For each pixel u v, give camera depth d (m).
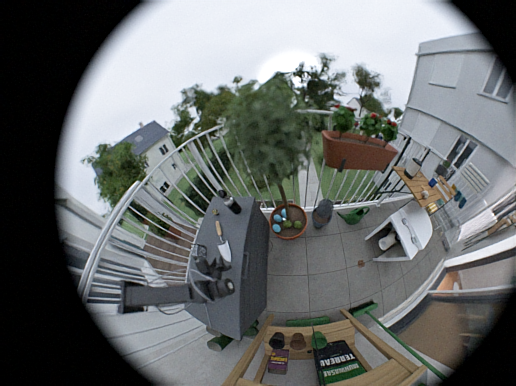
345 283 0.594
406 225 0.467
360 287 0.530
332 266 0.734
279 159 0.231
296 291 0.589
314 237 0.955
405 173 0.500
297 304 0.497
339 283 0.606
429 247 0.476
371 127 0.305
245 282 0.353
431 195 0.344
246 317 0.206
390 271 0.540
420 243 0.298
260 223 0.763
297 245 0.905
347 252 0.809
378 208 1.119
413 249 0.324
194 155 0.472
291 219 0.826
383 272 0.563
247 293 0.325
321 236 0.957
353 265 0.705
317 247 0.881
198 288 0.101
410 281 0.342
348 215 0.979
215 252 0.387
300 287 0.616
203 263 0.185
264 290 0.544
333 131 0.439
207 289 0.125
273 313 0.421
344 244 0.872
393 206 1.104
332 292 0.553
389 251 0.658
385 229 0.898
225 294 0.149
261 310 0.368
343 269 0.697
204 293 0.103
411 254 0.308
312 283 0.638
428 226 0.346
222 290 0.151
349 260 0.749
